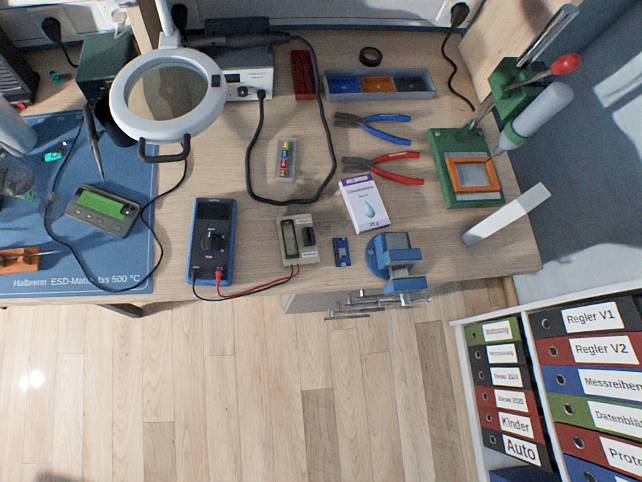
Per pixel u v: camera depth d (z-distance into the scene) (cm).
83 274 69.2
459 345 136.5
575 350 80.3
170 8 76.1
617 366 70.2
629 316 67.4
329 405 131.1
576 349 80.0
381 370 135.4
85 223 72.2
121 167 77.2
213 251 67.4
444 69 88.4
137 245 71.4
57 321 139.9
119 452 124.2
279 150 79.1
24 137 74.6
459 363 136.0
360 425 128.6
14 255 69.0
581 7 86.3
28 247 70.9
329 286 69.3
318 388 133.2
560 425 85.0
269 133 80.5
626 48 88.9
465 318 128.8
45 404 129.0
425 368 135.5
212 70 49.1
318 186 76.3
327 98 82.9
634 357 66.8
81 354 135.8
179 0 74.5
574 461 81.2
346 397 132.1
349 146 79.7
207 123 47.4
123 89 48.0
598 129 97.7
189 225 73.1
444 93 85.6
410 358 136.9
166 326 140.3
